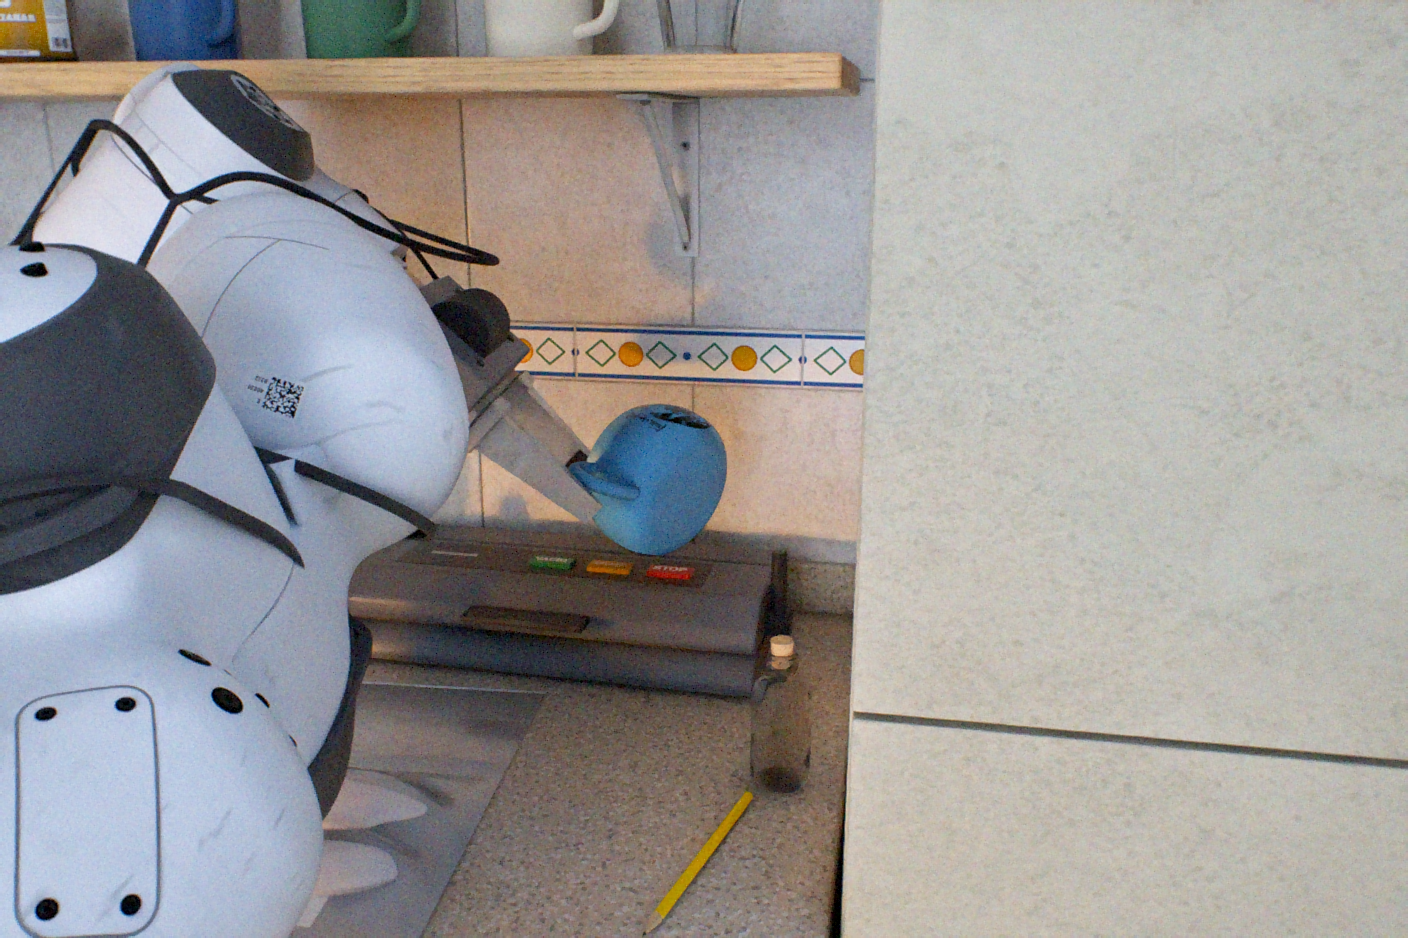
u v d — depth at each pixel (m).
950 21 0.497
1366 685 0.542
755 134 0.961
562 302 1.032
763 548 1.060
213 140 0.634
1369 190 0.485
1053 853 0.595
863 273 0.975
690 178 0.976
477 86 0.774
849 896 0.625
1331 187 0.487
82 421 0.285
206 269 0.436
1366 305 0.497
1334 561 0.529
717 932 0.638
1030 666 0.570
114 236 0.636
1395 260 0.490
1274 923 0.583
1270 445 0.520
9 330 0.287
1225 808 0.571
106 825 0.242
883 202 0.523
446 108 1.004
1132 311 0.516
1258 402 0.516
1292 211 0.492
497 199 1.017
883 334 0.539
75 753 0.248
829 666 0.949
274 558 0.353
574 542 1.025
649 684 0.906
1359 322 0.499
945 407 0.543
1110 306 0.517
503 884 0.679
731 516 1.057
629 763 0.806
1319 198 0.489
